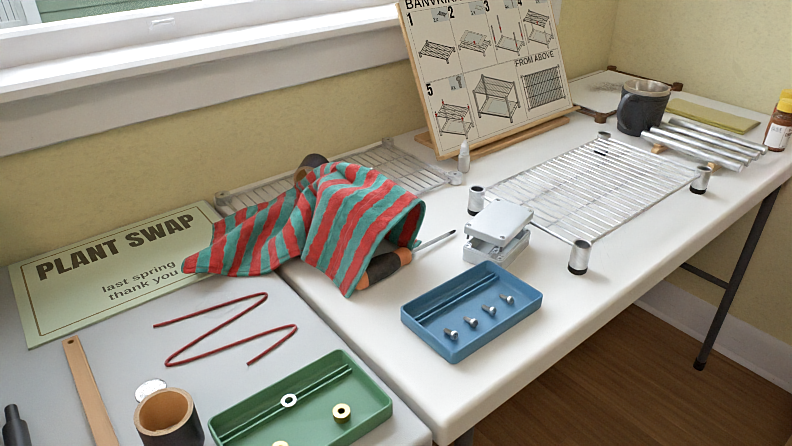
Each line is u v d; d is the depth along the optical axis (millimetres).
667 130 1085
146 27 815
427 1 986
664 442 1327
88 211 818
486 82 1073
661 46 1434
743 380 1489
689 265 1448
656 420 1384
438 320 655
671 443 1324
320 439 514
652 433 1350
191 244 799
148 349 621
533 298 681
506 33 1103
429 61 991
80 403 555
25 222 767
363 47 995
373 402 551
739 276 1338
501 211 764
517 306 675
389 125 1138
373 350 618
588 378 1509
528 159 1043
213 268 712
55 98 713
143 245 798
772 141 1058
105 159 802
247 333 643
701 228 828
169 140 853
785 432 1341
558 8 1305
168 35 840
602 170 917
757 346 1489
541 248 788
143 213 876
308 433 520
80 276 734
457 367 594
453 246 794
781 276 1386
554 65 1190
